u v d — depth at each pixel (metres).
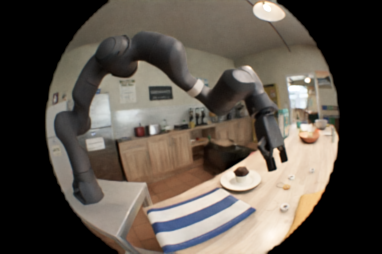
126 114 2.535
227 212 0.359
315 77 2.273
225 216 0.341
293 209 0.253
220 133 3.376
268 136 0.326
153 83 2.896
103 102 1.630
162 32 2.463
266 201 0.368
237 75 0.347
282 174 0.513
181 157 2.681
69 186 1.105
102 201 0.381
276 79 3.516
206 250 0.211
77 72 1.759
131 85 2.582
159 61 0.350
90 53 1.889
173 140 2.561
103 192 0.455
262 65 3.810
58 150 1.066
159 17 1.869
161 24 2.133
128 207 0.379
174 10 1.722
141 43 0.323
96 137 1.568
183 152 2.709
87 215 0.240
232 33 2.697
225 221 0.314
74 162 0.326
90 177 0.377
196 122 3.480
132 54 0.340
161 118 3.023
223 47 3.567
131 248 0.236
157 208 0.410
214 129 3.337
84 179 0.345
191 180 2.369
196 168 2.909
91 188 0.365
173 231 0.293
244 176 0.528
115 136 2.405
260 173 0.590
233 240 0.233
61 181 0.961
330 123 1.752
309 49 2.063
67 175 1.134
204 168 2.810
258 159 0.771
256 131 0.364
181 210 0.400
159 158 2.390
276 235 0.178
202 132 3.732
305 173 0.428
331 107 1.851
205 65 3.851
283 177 0.484
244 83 0.339
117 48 0.277
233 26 2.357
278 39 2.585
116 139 2.317
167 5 1.532
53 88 1.248
